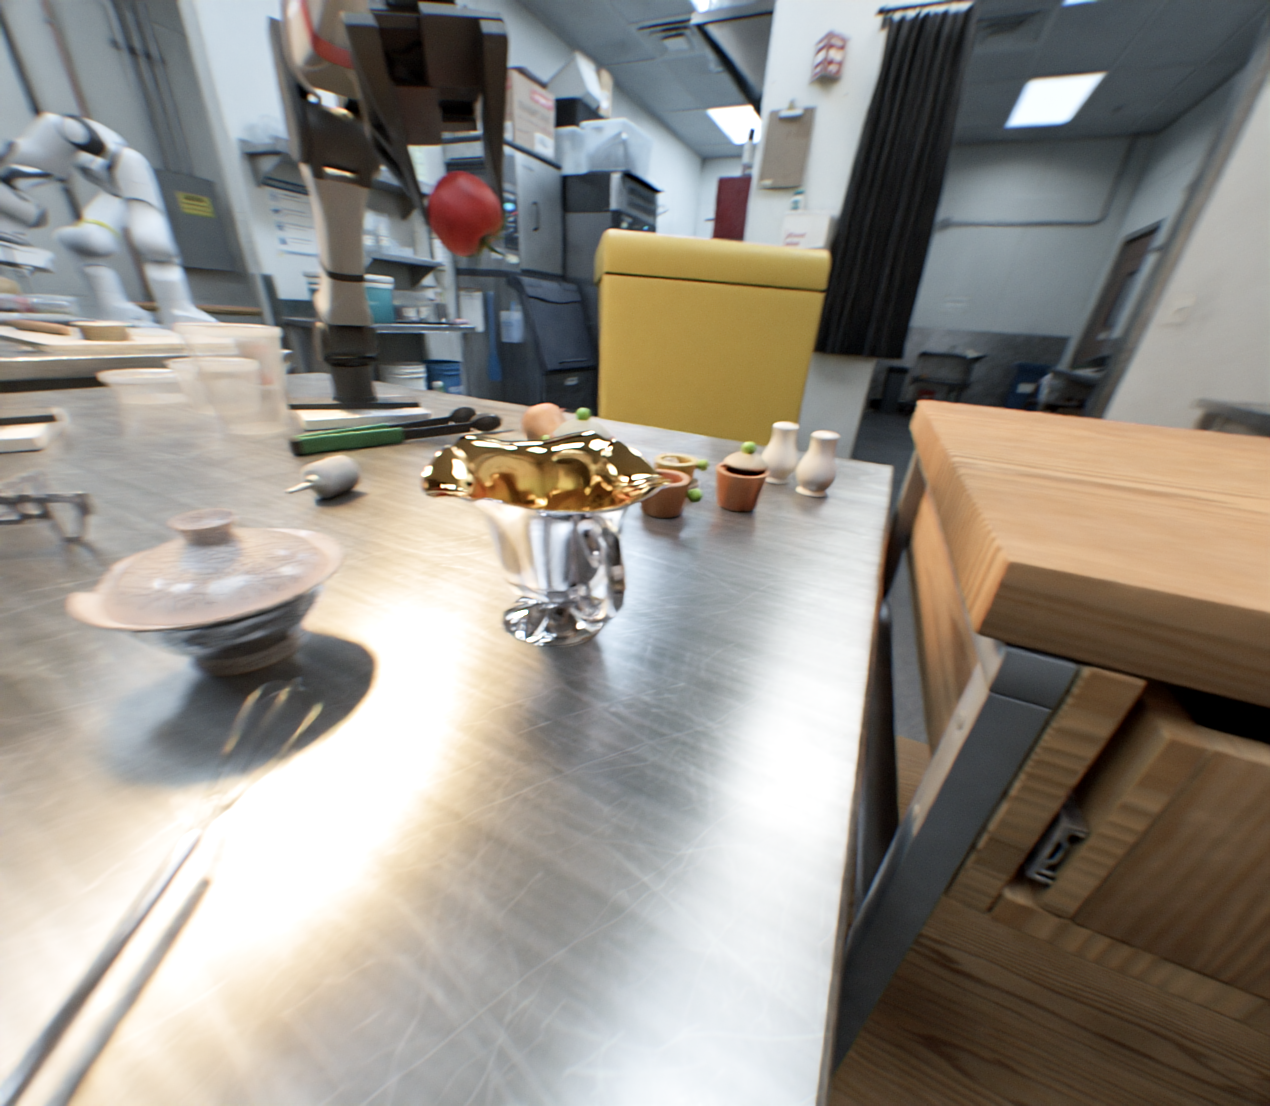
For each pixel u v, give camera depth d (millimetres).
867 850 333
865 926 284
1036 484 270
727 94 5069
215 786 210
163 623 227
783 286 1770
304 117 563
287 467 589
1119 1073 434
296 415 789
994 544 194
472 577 383
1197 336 2065
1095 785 206
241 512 464
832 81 2248
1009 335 6396
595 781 224
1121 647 173
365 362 837
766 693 285
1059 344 6220
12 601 317
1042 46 3845
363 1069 136
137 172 1804
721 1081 138
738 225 2726
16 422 611
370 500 512
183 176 3545
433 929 167
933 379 6803
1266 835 175
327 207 628
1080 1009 474
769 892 185
